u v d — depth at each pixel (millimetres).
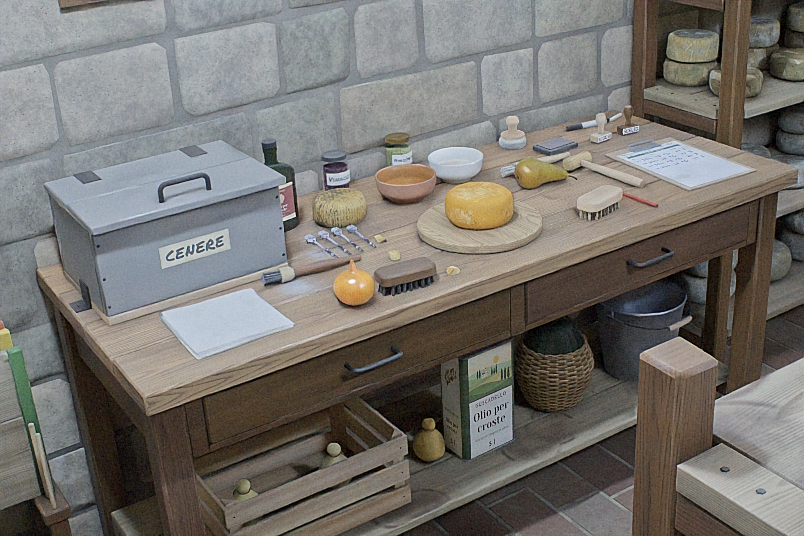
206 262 2205
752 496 910
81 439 2619
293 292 2225
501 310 2355
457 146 2946
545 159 2795
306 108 2653
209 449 2062
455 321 2291
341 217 2488
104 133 2394
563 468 3066
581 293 2476
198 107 2496
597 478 3015
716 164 2736
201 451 2051
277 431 2684
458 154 2803
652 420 970
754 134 3617
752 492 915
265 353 2001
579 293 2472
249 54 2521
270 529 2367
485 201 2370
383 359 2173
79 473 2641
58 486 2621
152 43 2388
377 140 2797
